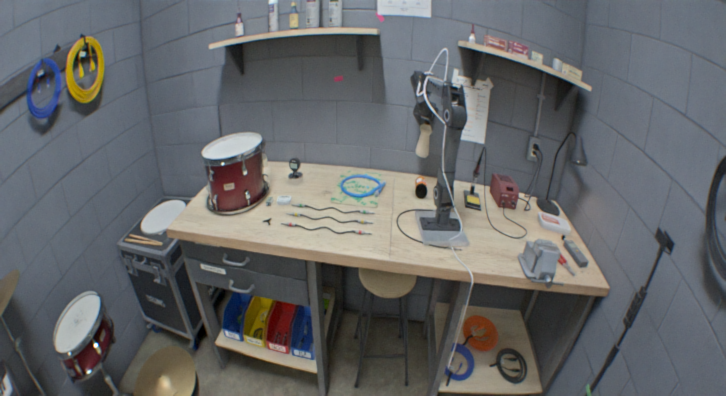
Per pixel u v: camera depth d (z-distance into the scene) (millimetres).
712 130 273
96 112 1134
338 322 2027
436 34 1248
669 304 527
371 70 1389
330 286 2080
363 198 1368
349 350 1900
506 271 1010
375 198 1372
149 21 1323
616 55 783
